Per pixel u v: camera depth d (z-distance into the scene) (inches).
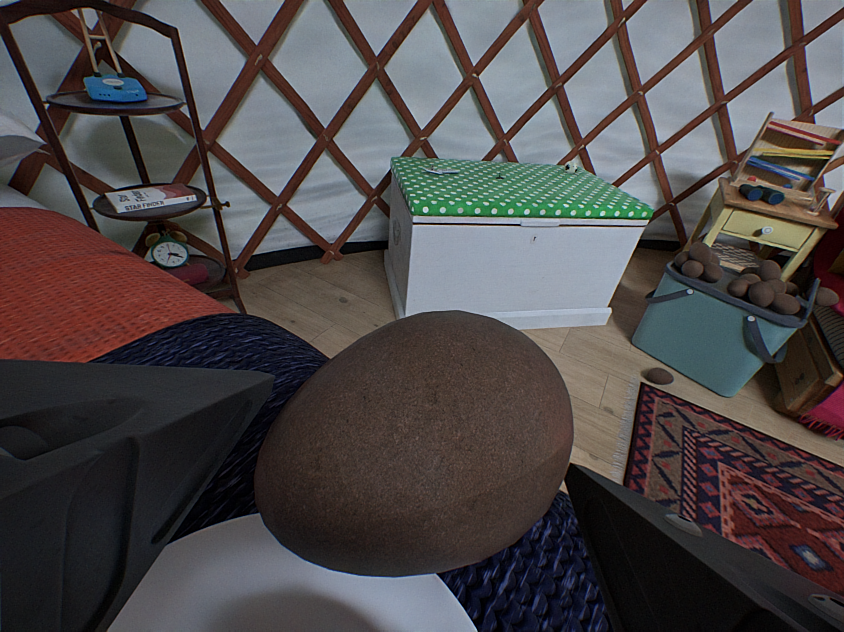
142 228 51.36
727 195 55.27
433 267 49.34
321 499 2.56
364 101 58.51
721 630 2.02
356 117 59.50
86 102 33.91
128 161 46.63
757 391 52.47
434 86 61.56
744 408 49.49
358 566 2.69
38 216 22.95
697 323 49.57
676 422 46.06
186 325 15.28
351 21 50.71
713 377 50.37
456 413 2.69
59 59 39.10
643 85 67.63
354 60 54.57
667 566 2.45
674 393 50.47
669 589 2.38
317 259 70.08
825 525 37.12
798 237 51.93
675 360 53.45
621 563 2.86
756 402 50.65
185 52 44.65
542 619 8.59
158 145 47.60
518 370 3.04
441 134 66.52
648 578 2.56
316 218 65.10
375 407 2.70
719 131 74.39
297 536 2.65
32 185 40.62
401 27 53.27
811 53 66.27
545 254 51.77
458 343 3.06
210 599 7.82
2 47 36.36
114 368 2.40
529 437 2.81
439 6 54.09
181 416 1.99
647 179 79.86
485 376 2.88
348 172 62.03
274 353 15.04
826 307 48.29
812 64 67.13
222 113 48.35
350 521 2.54
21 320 15.11
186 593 7.71
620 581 2.82
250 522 8.29
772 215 51.79
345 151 61.46
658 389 50.30
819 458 43.60
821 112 70.72
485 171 57.00
